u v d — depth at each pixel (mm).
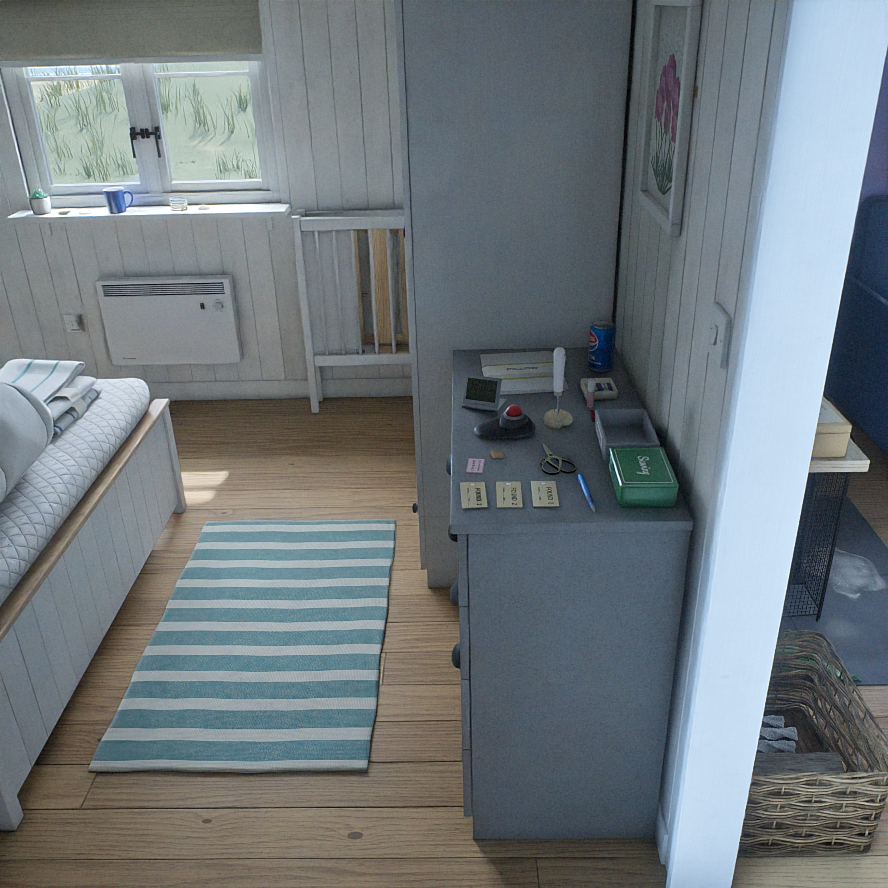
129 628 2685
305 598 2789
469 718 1818
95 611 2516
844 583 2782
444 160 2222
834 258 1205
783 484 1369
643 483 1599
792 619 2632
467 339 2440
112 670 2518
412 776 2147
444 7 2063
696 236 1570
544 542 1615
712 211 1465
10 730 2040
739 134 1316
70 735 2298
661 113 1795
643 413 1898
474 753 1861
